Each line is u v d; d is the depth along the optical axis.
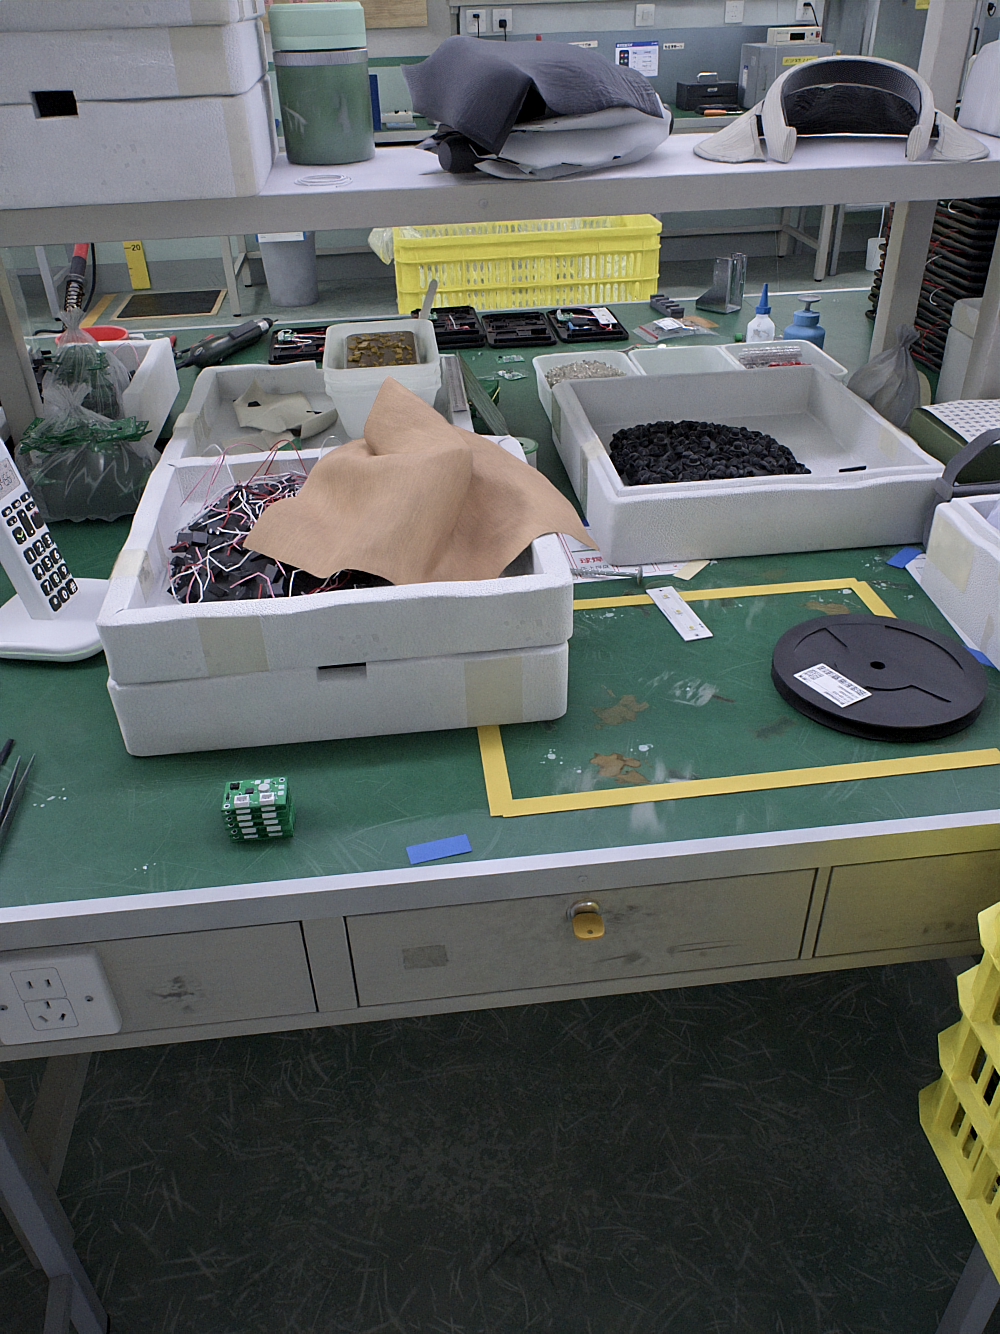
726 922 0.781
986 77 1.216
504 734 0.855
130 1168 1.337
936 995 1.527
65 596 0.988
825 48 4.623
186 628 0.779
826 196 1.059
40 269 4.735
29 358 1.353
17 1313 1.192
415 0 4.767
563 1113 1.385
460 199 1.022
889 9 4.995
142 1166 1.339
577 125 1.020
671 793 0.785
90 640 0.953
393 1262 1.229
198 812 0.784
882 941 0.814
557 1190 1.297
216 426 1.290
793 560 1.095
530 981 0.794
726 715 0.868
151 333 1.902
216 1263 1.234
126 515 1.235
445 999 0.795
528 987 0.798
